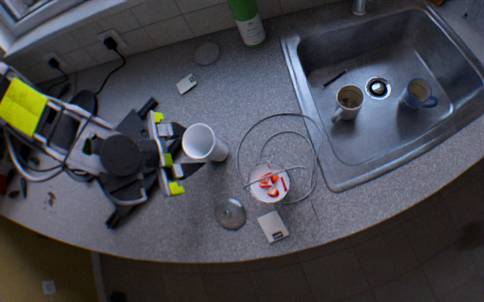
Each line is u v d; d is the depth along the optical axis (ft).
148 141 0.844
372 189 1.096
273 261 2.248
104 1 1.434
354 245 2.465
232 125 1.428
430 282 1.682
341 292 1.796
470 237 2.140
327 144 1.330
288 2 2.180
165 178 0.786
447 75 2.041
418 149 1.245
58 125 0.452
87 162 0.468
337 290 1.830
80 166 0.426
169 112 1.462
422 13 2.273
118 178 0.909
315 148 1.307
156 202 0.934
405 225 2.623
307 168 1.220
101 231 0.622
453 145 1.230
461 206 2.655
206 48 1.903
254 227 0.923
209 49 1.901
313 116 1.481
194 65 1.808
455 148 1.211
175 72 1.747
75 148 0.450
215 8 1.925
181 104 1.524
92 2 1.448
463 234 2.230
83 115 0.553
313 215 0.994
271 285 1.890
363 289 1.806
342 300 1.672
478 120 1.329
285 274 2.071
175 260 0.662
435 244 2.232
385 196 1.053
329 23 2.136
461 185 2.964
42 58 1.299
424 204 2.854
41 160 0.790
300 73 1.744
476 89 1.643
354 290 1.808
